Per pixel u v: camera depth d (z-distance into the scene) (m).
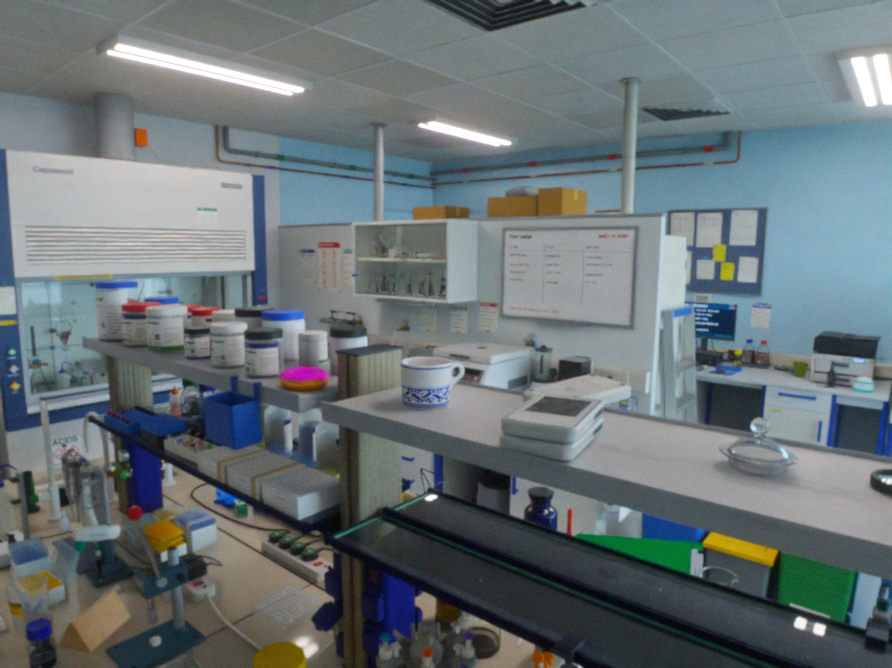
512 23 2.728
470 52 3.127
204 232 4.107
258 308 1.661
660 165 5.442
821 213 4.651
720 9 2.472
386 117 4.705
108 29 2.742
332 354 1.392
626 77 3.519
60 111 4.064
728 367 4.814
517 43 2.974
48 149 4.034
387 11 2.583
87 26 2.694
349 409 1.069
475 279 4.136
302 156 5.709
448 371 1.112
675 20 2.615
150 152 4.590
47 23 2.636
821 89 3.599
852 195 4.499
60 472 2.453
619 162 5.691
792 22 2.572
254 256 4.428
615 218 3.463
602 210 5.855
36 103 3.941
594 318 3.603
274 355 1.347
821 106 4.024
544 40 2.923
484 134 5.134
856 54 2.850
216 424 1.245
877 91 3.413
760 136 4.875
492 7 2.547
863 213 4.464
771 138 4.823
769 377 4.538
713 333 5.034
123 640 1.391
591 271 3.583
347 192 6.190
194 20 2.660
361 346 1.278
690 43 2.903
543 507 1.818
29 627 1.264
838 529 0.617
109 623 1.422
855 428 4.605
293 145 5.616
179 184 3.927
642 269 3.392
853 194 4.493
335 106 4.338
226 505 2.161
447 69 3.432
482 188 6.748
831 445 4.221
